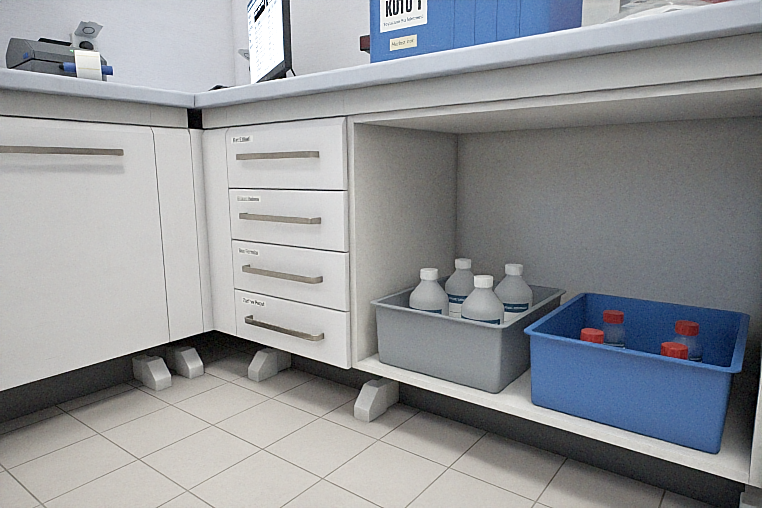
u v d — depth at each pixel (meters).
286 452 1.216
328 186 1.255
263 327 1.433
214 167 1.524
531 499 1.035
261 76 1.852
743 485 0.979
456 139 1.603
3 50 1.630
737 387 1.138
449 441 1.258
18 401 1.401
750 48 0.734
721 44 0.754
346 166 1.231
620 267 1.370
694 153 1.234
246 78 2.278
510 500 1.033
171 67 2.077
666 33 0.757
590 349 0.964
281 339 1.443
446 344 1.161
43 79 1.174
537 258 1.506
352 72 1.119
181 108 1.495
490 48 0.922
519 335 1.165
